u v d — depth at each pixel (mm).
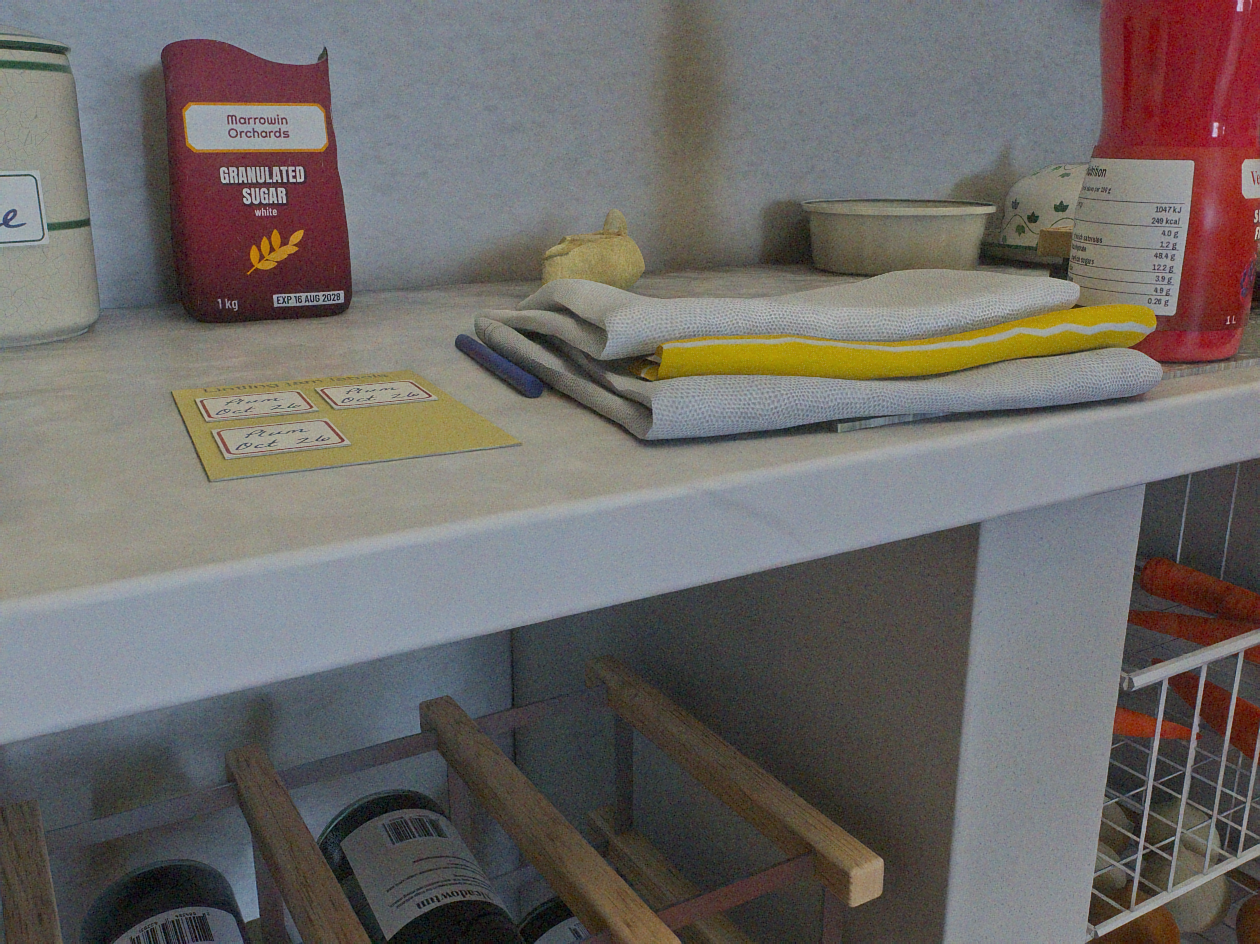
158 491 337
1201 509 1099
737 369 416
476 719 645
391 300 734
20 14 649
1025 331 449
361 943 459
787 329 446
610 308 441
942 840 509
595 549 332
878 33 955
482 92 796
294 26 724
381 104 763
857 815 559
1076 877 558
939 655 494
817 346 425
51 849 542
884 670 526
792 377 399
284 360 536
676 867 683
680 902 490
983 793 503
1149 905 626
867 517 384
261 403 439
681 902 490
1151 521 1149
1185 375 496
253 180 628
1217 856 1054
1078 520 490
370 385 471
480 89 795
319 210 646
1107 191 506
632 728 700
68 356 547
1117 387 437
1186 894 973
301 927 484
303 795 858
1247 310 511
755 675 619
